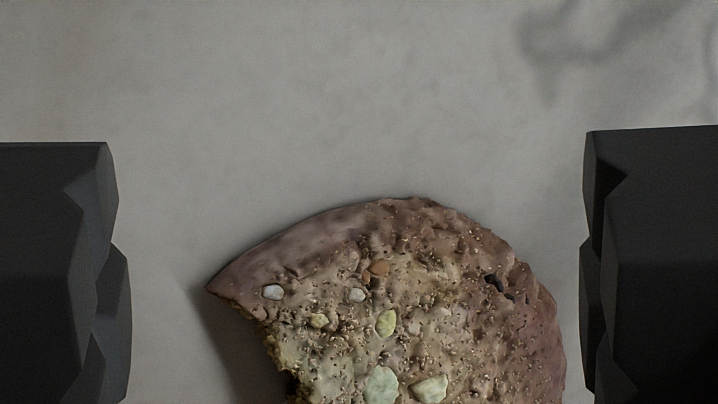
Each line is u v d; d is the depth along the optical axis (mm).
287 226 301
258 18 282
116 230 289
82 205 105
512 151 311
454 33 297
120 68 277
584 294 113
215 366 308
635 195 100
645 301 96
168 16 276
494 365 316
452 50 298
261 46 285
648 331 97
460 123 305
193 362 306
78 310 99
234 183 294
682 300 96
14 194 103
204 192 292
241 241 299
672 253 95
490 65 302
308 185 299
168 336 302
